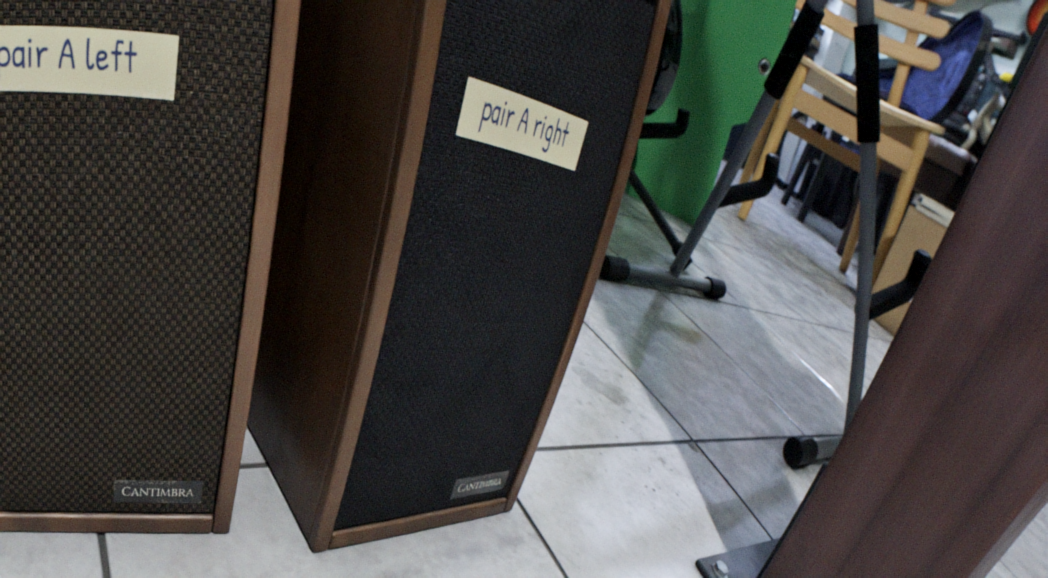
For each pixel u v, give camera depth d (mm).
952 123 1226
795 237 1372
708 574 336
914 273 377
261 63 230
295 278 342
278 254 359
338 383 311
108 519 360
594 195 260
